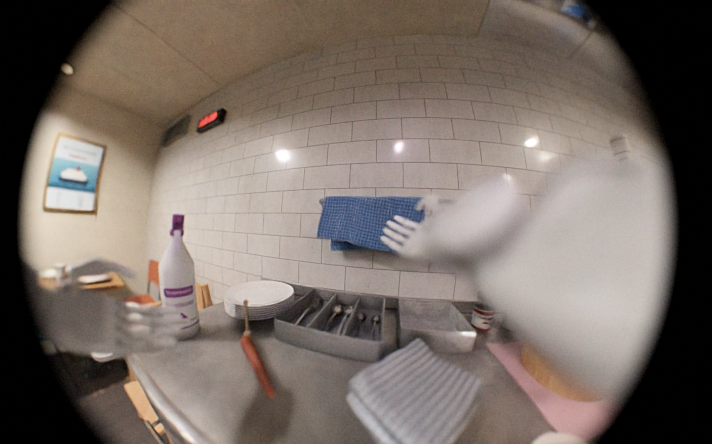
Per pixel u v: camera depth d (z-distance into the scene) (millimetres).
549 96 399
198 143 921
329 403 191
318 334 316
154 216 1091
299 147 687
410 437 101
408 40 577
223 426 118
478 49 487
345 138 635
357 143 621
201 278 840
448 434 93
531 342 52
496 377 200
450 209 131
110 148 705
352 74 642
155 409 158
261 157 741
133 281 988
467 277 139
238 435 113
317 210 651
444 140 538
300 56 731
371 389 169
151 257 1097
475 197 106
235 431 117
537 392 132
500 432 100
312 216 656
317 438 132
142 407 252
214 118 823
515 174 465
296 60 736
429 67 552
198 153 909
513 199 77
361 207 517
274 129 732
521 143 455
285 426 143
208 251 822
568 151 387
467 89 511
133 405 317
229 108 852
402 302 508
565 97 368
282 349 312
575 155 376
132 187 979
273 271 695
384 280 576
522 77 434
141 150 1002
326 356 306
